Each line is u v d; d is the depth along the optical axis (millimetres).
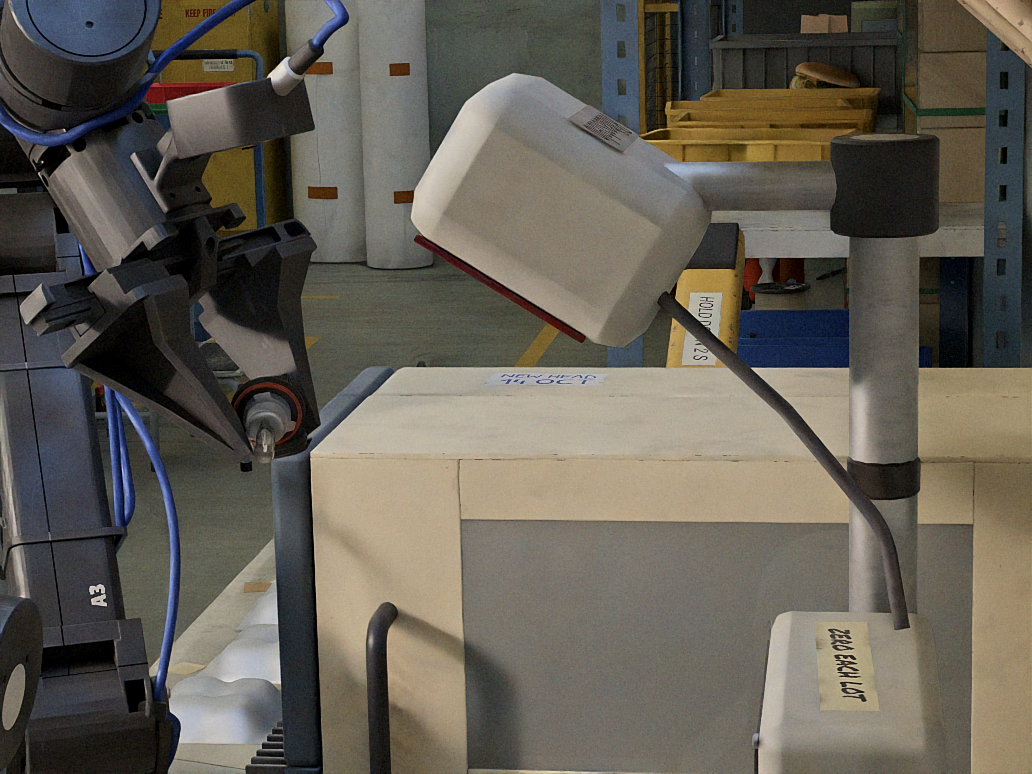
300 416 1018
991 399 1322
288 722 1260
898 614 716
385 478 1227
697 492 1205
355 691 1251
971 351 4039
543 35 9723
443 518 1227
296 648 1251
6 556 1194
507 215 730
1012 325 2574
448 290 8748
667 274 730
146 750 1161
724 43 4099
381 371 1455
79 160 1013
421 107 9253
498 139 726
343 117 9430
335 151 9454
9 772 1160
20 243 1248
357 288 8855
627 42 2574
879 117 4034
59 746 1145
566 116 737
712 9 7085
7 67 993
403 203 9269
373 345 7607
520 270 734
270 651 1745
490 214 731
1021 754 1208
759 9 7064
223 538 5194
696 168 755
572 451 1217
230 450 1004
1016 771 1210
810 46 4078
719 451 1208
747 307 4545
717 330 2078
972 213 2670
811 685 672
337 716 1255
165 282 980
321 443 1251
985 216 2556
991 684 1203
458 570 1231
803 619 736
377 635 1207
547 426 1280
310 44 959
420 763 1254
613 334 736
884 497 759
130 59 971
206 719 1611
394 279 9064
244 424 1014
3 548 1214
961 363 3786
